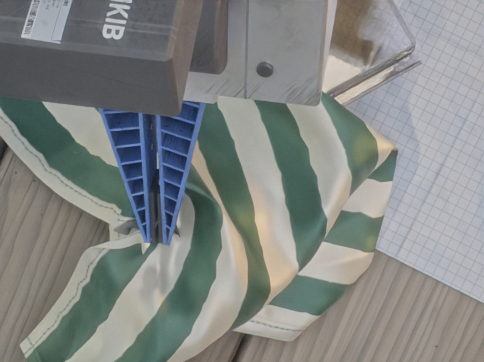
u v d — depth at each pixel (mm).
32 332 602
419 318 616
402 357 616
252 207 590
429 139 619
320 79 450
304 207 594
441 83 620
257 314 600
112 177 596
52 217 618
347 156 590
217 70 430
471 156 618
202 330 565
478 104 619
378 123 619
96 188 600
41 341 597
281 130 604
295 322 603
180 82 353
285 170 601
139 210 544
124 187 591
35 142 616
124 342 571
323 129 590
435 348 616
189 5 352
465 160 618
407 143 619
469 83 620
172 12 339
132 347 569
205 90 461
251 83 455
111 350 574
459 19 621
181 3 341
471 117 619
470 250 617
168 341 564
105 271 567
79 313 586
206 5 411
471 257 617
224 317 567
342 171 589
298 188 597
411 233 617
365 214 612
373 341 616
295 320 603
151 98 351
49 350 592
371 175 615
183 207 574
